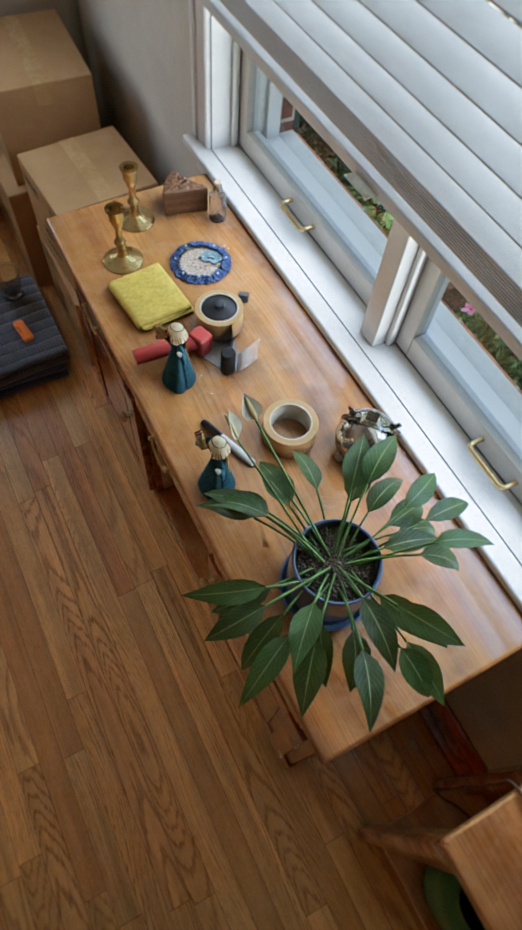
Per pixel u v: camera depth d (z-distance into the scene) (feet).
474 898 2.716
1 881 4.752
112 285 4.307
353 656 2.816
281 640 2.742
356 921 4.730
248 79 4.584
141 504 6.373
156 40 5.286
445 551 3.039
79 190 5.669
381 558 2.995
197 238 4.674
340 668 3.175
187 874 4.829
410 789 5.193
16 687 5.448
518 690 3.985
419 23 2.391
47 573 5.970
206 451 3.768
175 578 6.005
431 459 3.736
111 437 6.747
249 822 5.023
